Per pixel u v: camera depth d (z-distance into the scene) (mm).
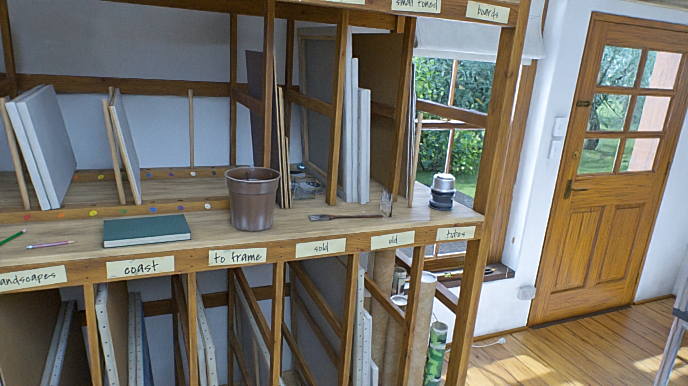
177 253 1247
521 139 2925
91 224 1322
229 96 1972
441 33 2356
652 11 2879
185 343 1487
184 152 2007
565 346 3101
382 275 1972
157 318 2172
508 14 1449
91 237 1239
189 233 1267
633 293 3682
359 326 1576
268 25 1374
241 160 2116
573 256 3270
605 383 2764
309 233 1391
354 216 1531
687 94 3244
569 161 2968
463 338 1801
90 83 1755
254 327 1851
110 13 1753
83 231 1272
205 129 2013
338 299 1773
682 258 3834
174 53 1879
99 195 1563
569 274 3310
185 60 1902
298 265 2061
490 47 2466
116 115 1321
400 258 2213
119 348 1400
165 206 1441
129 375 1538
